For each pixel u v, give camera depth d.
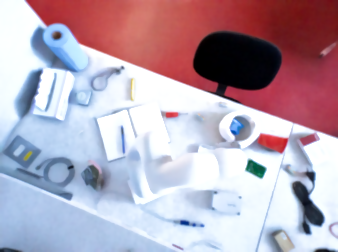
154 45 2.156
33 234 0.372
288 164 1.009
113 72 1.087
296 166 1.007
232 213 0.910
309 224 0.954
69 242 0.369
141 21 2.213
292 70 2.091
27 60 0.975
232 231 0.948
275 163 1.010
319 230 0.949
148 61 2.119
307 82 2.064
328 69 2.090
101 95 1.085
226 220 0.957
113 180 0.996
